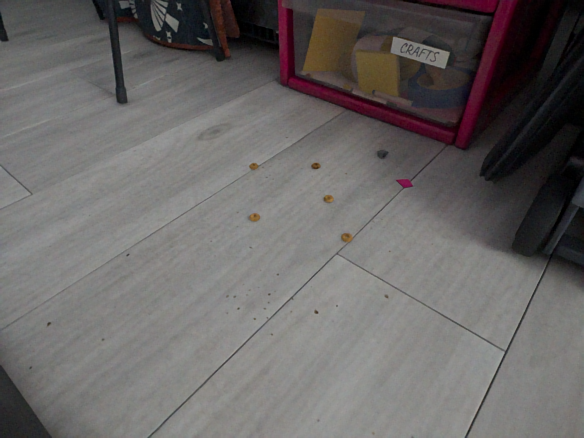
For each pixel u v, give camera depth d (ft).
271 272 1.426
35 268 1.445
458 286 1.375
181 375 1.141
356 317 1.283
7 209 1.693
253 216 1.638
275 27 2.682
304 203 1.714
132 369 1.155
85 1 4.243
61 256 1.489
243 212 1.672
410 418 1.049
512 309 1.303
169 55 3.041
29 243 1.541
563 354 1.183
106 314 1.296
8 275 1.421
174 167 1.921
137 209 1.689
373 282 1.390
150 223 1.623
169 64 2.905
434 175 1.863
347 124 2.229
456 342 1.215
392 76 2.104
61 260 1.474
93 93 2.544
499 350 1.194
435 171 1.887
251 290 1.366
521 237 1.342
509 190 1.775
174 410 1.069
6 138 2.131
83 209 1.691
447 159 1.963
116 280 1.402
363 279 1.400
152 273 1.425
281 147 2.052
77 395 1.099
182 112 2.345
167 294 1.355
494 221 1.623
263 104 2.418
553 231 1.305
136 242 1.543
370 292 1.358
